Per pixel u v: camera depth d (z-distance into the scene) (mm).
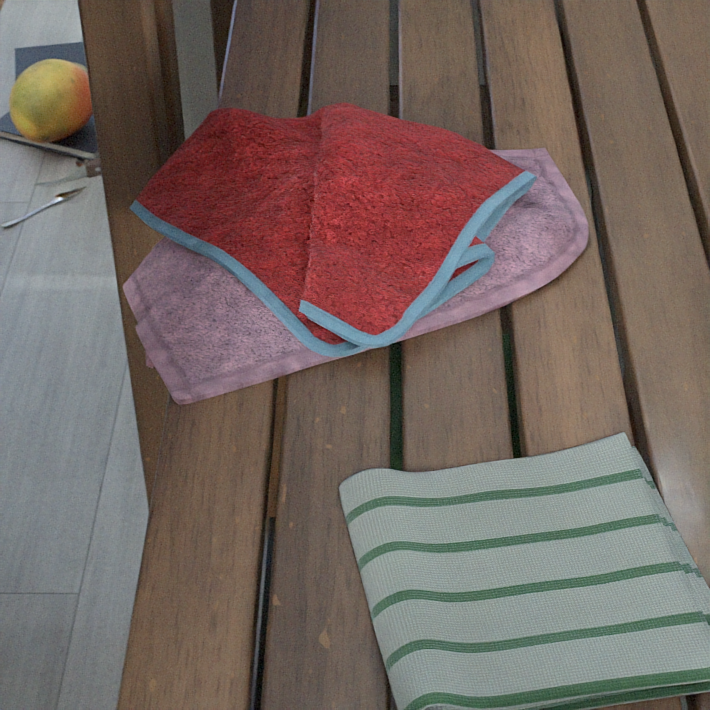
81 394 1932
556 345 835
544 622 677
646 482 744
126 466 1830
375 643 677
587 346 834
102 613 1654
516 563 705
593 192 977
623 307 861
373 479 739
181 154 968
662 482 752
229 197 924
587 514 727
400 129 929
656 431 781
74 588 1682
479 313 854
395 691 646
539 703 643
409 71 1069
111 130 1019
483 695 643
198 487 754
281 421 1262
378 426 787
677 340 837
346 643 677
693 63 1072
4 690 1576
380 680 661
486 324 850
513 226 885
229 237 882
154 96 1006
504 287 864
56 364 1978
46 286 2108
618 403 798
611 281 899
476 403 799
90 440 1866
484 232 880
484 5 1144
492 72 1066
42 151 2376
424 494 736
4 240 2194
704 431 780
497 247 876
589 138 1001
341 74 1067
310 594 700
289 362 820
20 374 1964
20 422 1893
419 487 740
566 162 976
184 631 684
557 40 1101
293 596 699
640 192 949
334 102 1038
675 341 836
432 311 852
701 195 947
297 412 796
